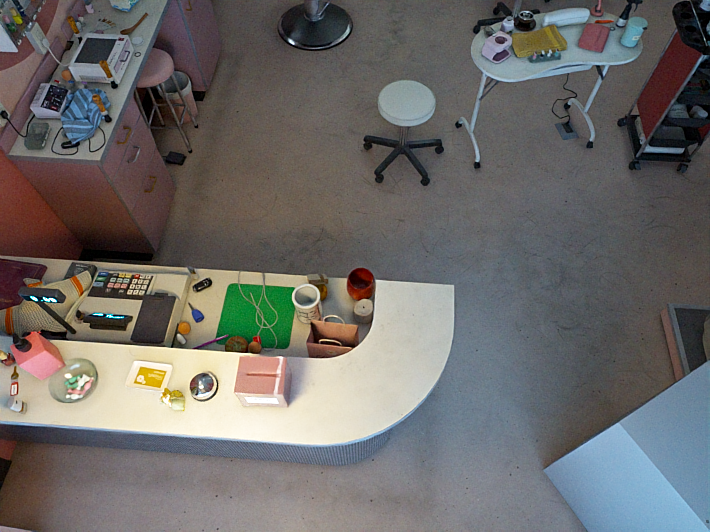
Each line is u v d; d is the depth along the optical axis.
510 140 3.533
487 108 3.686
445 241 3.133
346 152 3.493
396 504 2.414
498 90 3.775
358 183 3.360
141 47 2.714
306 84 3.825
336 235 3.161
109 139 2.400
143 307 1.966
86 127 2.405
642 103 3.310
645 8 4.223
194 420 1.555
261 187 3.351
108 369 1.637
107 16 2.843
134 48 2.711
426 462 2.505
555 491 2.437
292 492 2.444
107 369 1.637
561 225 3.183
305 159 3.466
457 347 2.795
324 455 2.222
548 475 2.443
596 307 2.906
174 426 1.547
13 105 2.400
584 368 2.732
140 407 1.577
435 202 3.279
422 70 3.889
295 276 2.144
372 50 4.007
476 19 4.181
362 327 2.028
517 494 2.432
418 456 2.519
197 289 2.102
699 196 3.282
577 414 2.613
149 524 2.384
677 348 2.679
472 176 3.381
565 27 3.017
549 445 2.540
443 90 3.781
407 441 2.554
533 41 2.911
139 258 3.061
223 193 3.329
